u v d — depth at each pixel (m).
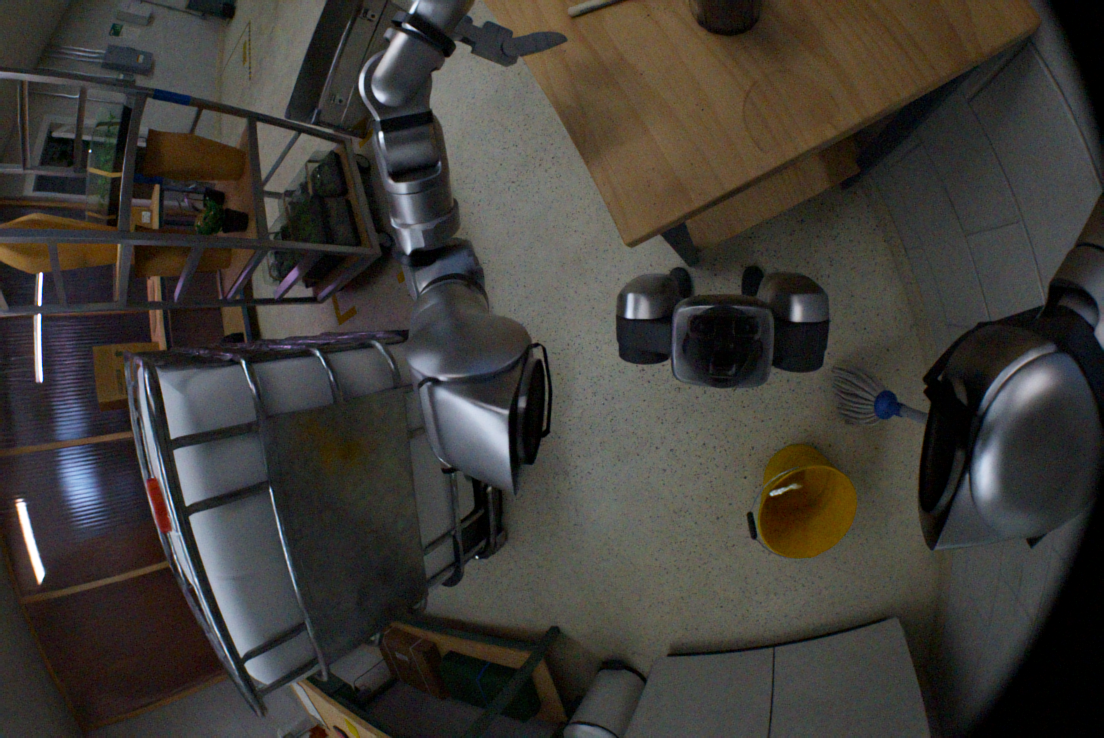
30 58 1.702
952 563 0.343
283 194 1.870
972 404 0.052
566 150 1.267
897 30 0.152
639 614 1.096
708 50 0.290
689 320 0.363
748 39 0.261
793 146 0.253
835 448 0.737
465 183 1.551
